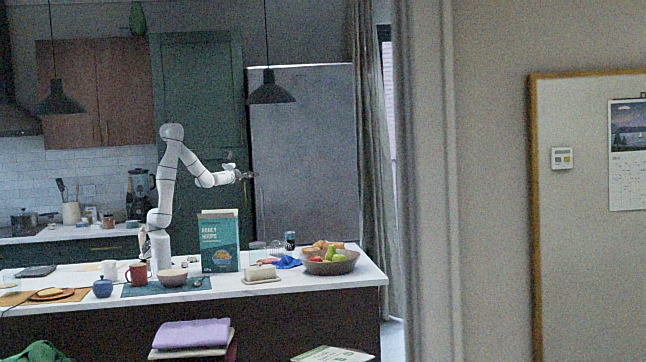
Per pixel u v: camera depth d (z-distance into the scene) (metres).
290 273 3.862
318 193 5.439
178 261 4.282
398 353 5.409
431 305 1.542
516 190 1.562
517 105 1.545
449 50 1.490
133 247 5.430
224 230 3.928
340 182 5.451
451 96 1.500
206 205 5.465
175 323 3.560
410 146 1.527
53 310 3.484
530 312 1.591
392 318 6.232
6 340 3.729
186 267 4.111
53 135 5.514
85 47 5.482
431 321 1.546
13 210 5.853
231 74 5.398
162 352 3.313
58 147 5.526
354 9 5.868
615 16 1.552
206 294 3.563
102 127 5.550
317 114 5.384
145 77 5.553
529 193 1.566
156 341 3.327
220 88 5.398
